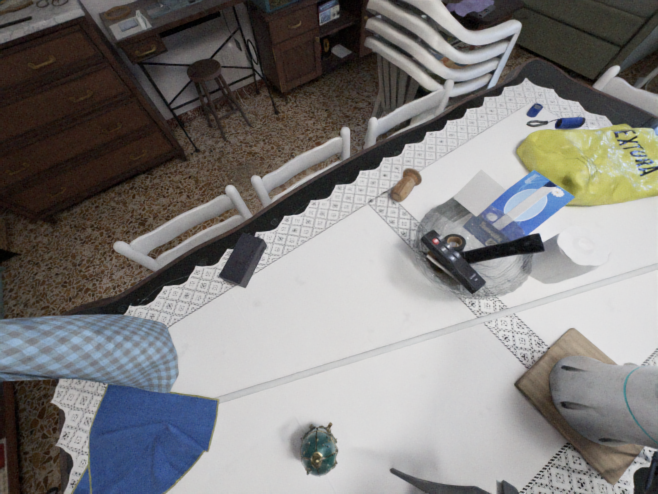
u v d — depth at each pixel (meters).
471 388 0.497
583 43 1.885
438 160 0.753
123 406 0.524
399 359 0.528
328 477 0.453
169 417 0.497
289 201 0.726
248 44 1.838
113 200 1.835
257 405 0.510
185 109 2.084
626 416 0.362
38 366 0.336
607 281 0.549
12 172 1.421
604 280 0.552
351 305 0.584
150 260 0.766
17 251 1.698
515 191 0.604
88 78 1.302
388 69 1.134
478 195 0.520
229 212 1.717
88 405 0.530
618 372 0.392
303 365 0.536
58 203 1.673
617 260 0.587
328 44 2.065
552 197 0.590
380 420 0.485
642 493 0.417
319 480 0.452
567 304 0.552
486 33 0.918
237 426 0.496
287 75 1.946
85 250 1.663
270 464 0.467
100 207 1.815
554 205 0.580
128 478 0.465
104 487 0.462
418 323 0.556
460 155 0.755
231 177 1.853
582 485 0.426
